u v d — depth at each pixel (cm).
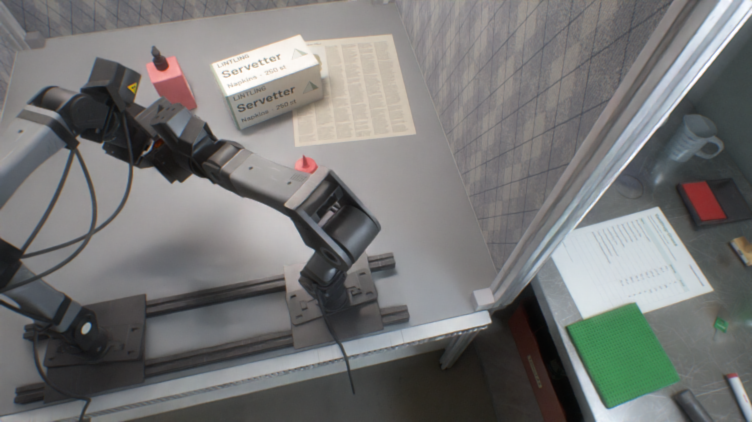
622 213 101.3
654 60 43.3
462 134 111.4
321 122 126.6
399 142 124.0
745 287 93.4
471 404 165.1
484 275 105.7
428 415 162.8
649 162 108.6
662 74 41.8
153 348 95.2
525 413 143.6
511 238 93.7
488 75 89.7
